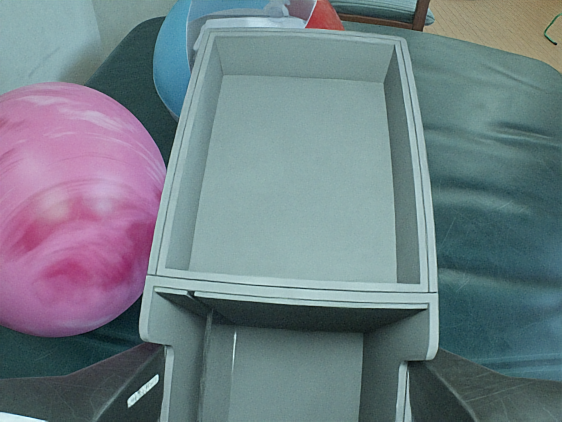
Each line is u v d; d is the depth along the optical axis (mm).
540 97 850
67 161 277
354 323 122
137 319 458
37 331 304
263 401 150
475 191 615
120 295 339
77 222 279
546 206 592
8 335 425
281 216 118
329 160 125
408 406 95
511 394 62
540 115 789
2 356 405
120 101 770
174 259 98
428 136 702
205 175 125
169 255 94
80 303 301
